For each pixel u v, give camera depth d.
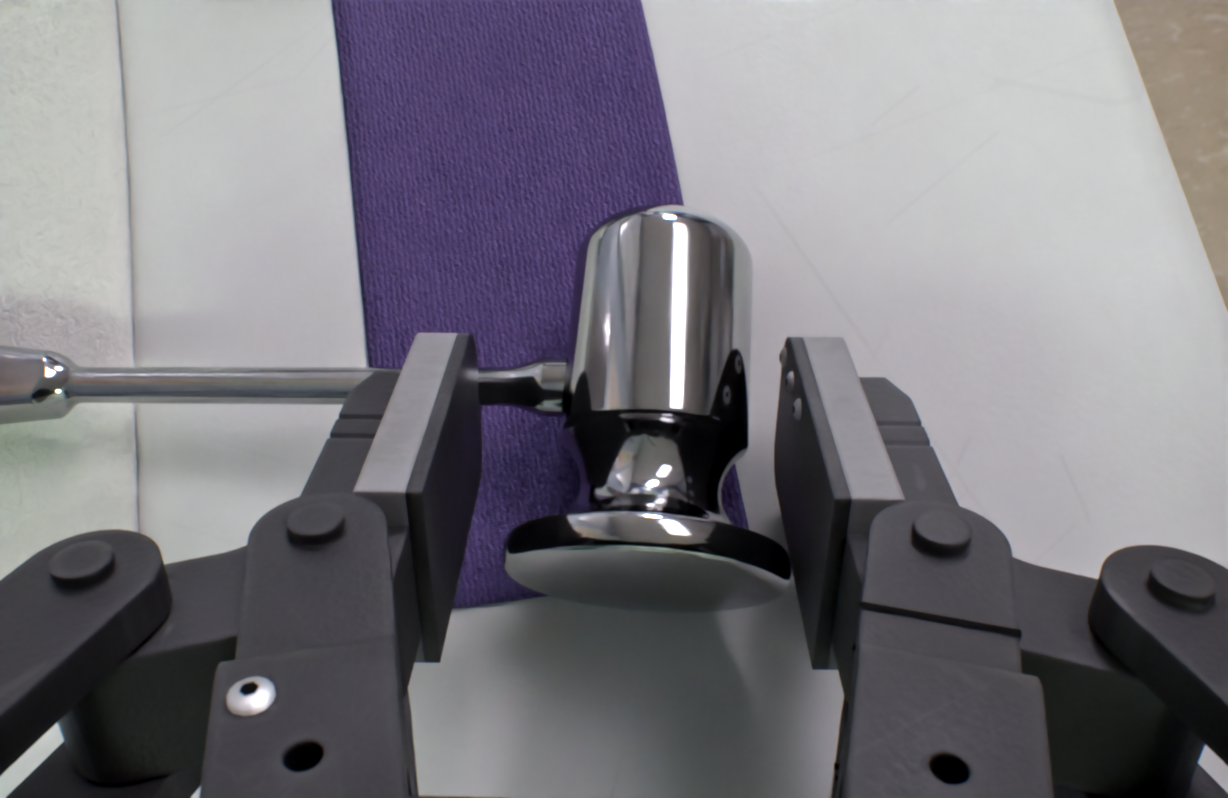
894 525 0.094
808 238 0.152
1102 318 0.143
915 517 0.092
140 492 0.156
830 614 0.106
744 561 0.112
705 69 0.162
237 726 0.067
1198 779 0.093
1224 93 1.138
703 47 0.163
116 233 0.166
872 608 0.084
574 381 0.128
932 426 0.142
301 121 0.170
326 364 0.158
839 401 0.115
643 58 0.163
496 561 0.145
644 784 0.135
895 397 0.123
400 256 0.160
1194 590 0.084
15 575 0.088
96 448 0.157
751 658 0.138
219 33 0.177
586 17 0.167
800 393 0.119
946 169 0.152
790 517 0.126
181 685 0.089
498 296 0.156
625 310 0.126
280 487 0.153
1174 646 0.080
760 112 0.159
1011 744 0.066
